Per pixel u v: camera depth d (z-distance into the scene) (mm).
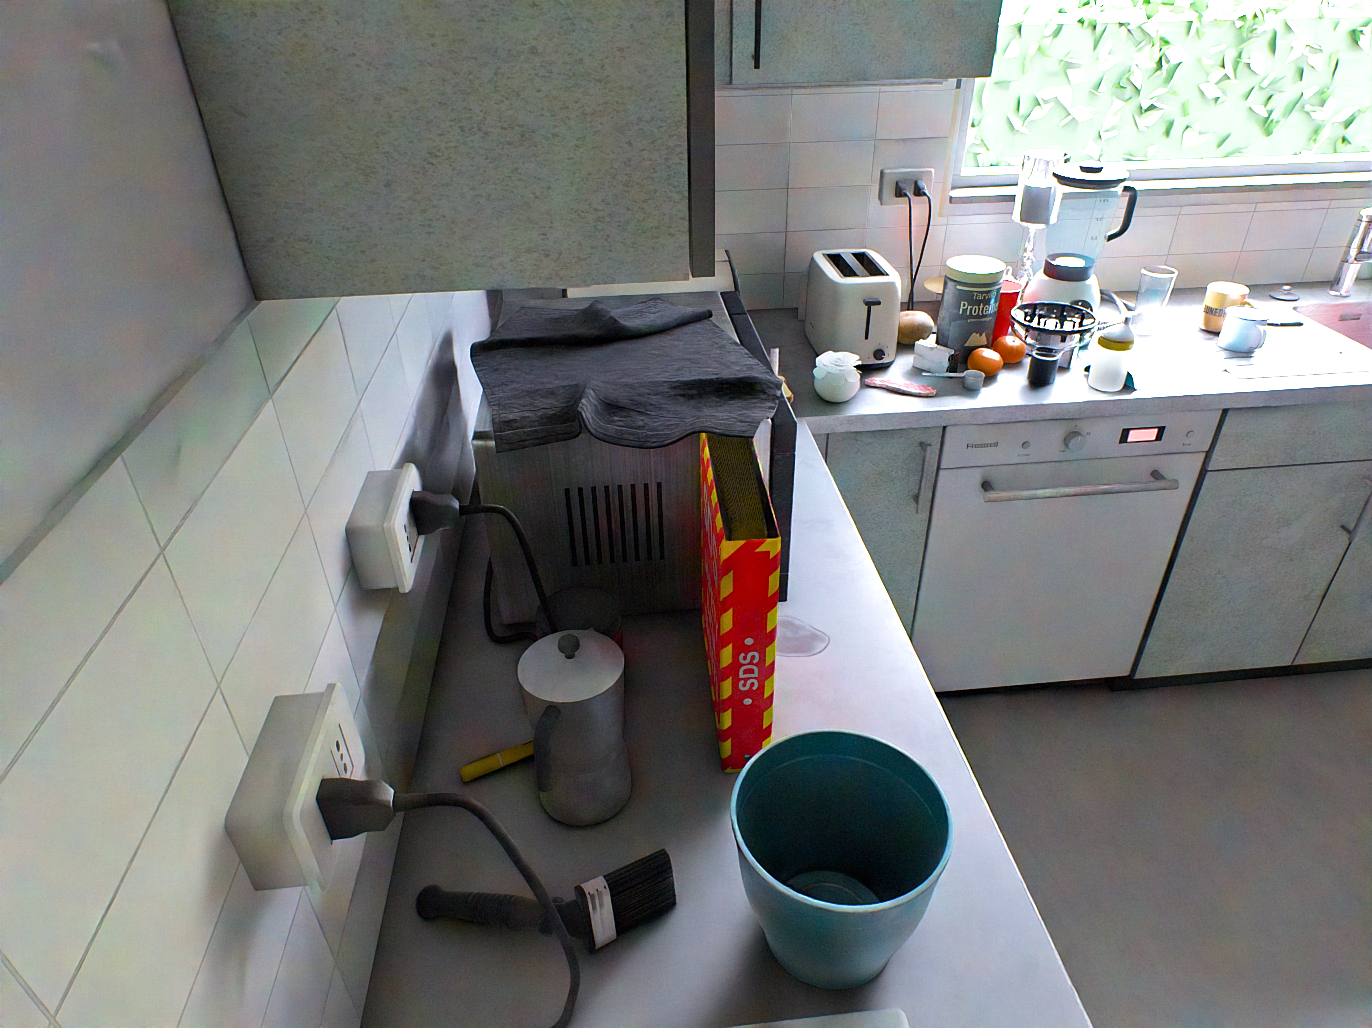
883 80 1639
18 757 356
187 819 484
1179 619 2126
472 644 1149
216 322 581
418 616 1047
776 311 2191
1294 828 1962
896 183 2024
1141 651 2180
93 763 404
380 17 553
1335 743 2168
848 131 1999
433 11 554
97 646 414
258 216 609
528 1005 754
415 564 862
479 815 588
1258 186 2161
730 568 810
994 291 1816
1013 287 1950
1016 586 2023
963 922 812
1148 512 1946
